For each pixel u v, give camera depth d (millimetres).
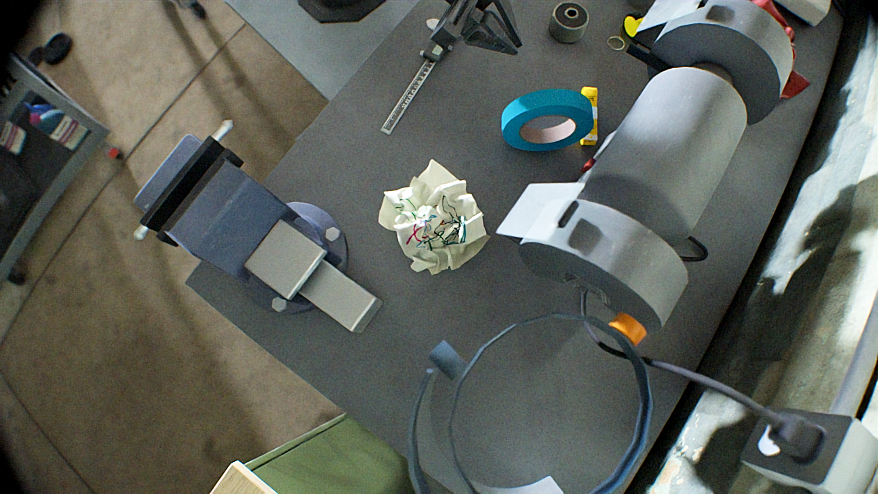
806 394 387
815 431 278
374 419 577
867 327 325
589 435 567
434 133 668
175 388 1444
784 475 294
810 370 401
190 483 1372
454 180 647
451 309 608
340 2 887
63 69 1769
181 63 1740
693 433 529
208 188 455
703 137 430
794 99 673
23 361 1470
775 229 641
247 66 1723
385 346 598
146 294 1520
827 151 606
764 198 635
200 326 1490
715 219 629
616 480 370
